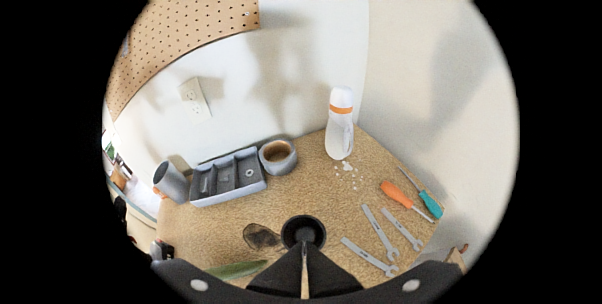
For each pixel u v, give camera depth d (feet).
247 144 1.111
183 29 0.243
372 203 0.732
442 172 0.656
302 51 0.846
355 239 0.544
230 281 0.222
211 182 0.764
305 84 1.047
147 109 0.325
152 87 0.300
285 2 0.517
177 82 0.461
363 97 1.471
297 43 0.786
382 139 1.390
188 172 0.866
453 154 0.536
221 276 0.198
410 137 0.995
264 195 0.826
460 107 0.412
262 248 0.500
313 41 0.825
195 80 0.547
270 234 0.589
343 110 0.779
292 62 0.871
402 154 1.140
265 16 0.543
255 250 0.479
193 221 0.507
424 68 0.618
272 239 0.560
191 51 0.415
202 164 0.935
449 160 0.580
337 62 1.045
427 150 0.819
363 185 0.864
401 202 0.659
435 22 0.277
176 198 0.526
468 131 0.369
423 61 0.595
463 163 0.425
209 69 0.580
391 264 0.327
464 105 0.369
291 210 0.740
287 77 0.932
